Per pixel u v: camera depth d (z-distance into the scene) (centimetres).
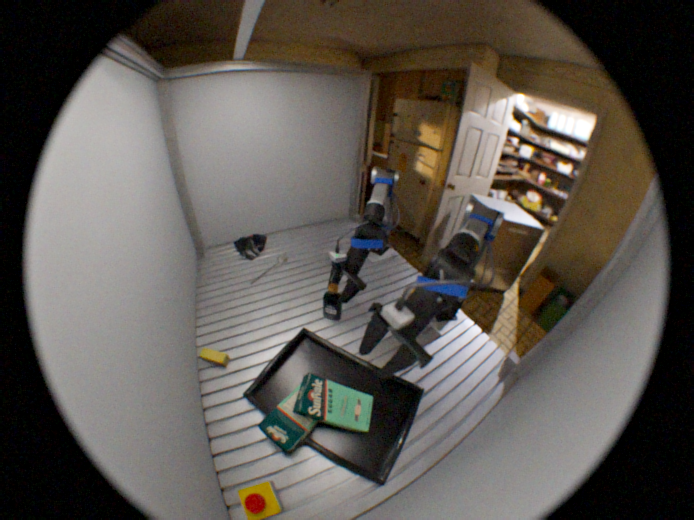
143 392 23.1
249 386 47.6
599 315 26.2
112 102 23.1
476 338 67.7
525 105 202.2
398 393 51.2
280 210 107.4
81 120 15.4
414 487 30.0
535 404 25.3
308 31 165.0
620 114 74.6
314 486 32.5
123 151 30.2
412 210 249.7
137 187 37.4
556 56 92.9
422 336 67.1
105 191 24.2
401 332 34.1
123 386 19.1
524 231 156.6
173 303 49.2
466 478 20.3
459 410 47.1
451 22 110.1
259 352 59.8
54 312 11.1
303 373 54.4
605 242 119.7
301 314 71.9
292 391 50.0
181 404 33.4
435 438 41.6
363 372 56.0
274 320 68.5
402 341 35.1
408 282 88.0
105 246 23.5
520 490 10.1
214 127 69.5
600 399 10.9
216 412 42.6
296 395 44.9
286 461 36.4
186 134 65.2
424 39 159.6
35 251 9.4
